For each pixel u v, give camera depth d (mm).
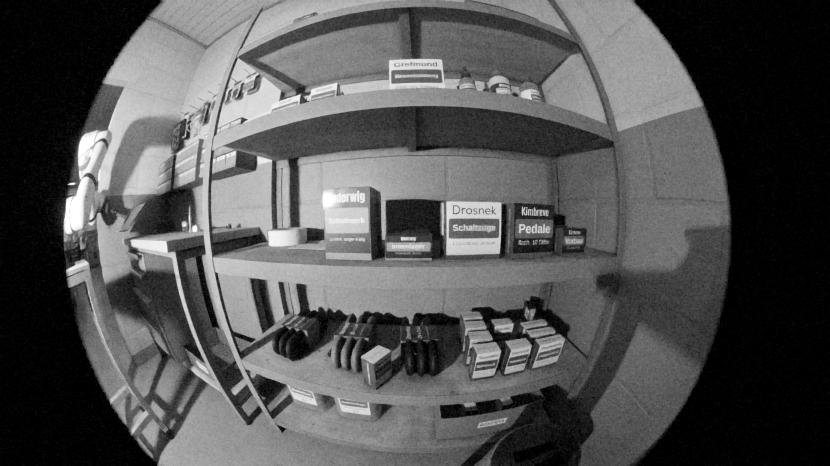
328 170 788
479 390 429
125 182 450
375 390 459
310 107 374
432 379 498
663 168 166
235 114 794
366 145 711
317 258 474
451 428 498
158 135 678
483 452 372
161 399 293
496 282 383
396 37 482
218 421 437
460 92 344
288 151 681
